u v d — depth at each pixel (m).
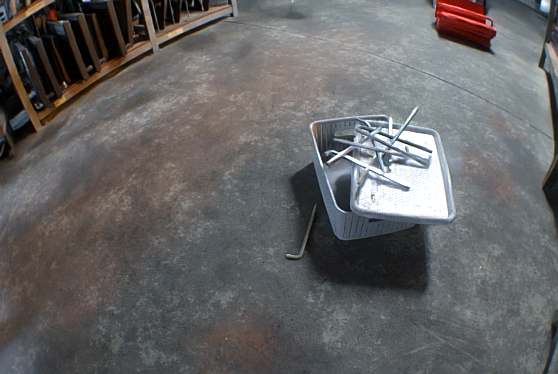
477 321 0.662
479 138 1.134
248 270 0.839
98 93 1.662
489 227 0.850
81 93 1.720
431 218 0.707
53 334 0.696
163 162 1.154
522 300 0.667
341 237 0.870
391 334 0.685
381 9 2.353
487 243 0.814
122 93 1.599
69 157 1.256
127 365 0.657
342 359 0.659
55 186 1.131
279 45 1.798
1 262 0.869
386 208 0.756
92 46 1.490
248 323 0.738
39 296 0.782
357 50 1.703
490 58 1.720
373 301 0.750
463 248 0.816
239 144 1.183
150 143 1.243
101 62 1.606
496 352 0.590
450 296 0.726
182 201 1.017
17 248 0.916
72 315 0.746
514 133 1.154
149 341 0.707
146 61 1.876
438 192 0.775
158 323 0.742
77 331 0.712
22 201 1.092
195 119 1.323
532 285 0.688
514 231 0.825
